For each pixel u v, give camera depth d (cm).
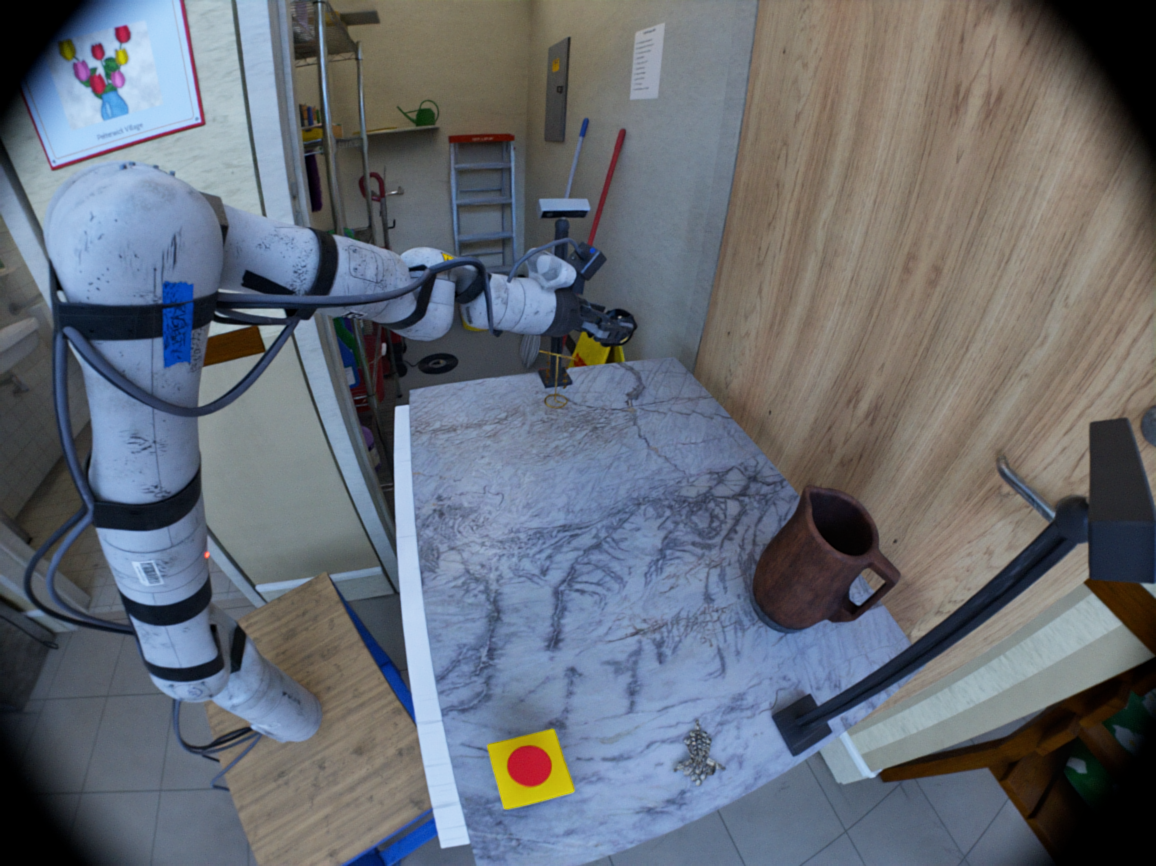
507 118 245.7
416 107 220.8
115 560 18.9
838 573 39.0
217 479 79.5
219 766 71.8
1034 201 27.5
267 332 65.9
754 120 64.6
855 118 45.7
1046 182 25.5
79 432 167.5
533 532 60.6
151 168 13.0
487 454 72.7
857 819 70.9
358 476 92.8
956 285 40.6
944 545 48.3
